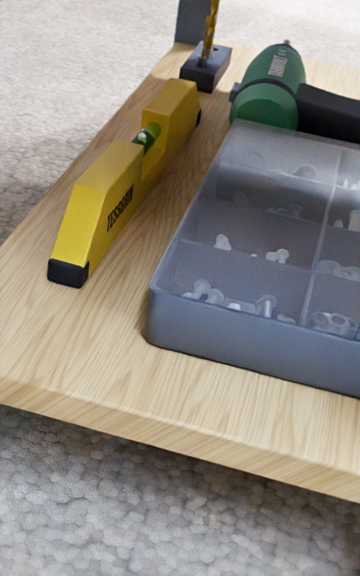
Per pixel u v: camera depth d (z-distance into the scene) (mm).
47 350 377
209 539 413
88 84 871
